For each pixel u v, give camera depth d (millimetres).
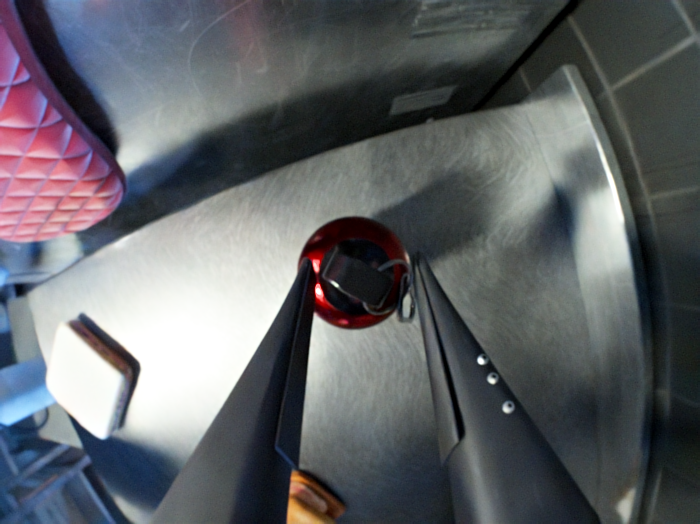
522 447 61
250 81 185
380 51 197
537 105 262
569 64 216
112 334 281
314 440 291
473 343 90
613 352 257
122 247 279
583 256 277
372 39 180
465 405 74
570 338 297
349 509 294
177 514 51
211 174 315
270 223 284
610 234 229
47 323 277
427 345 107
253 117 235
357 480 293
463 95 318
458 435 67
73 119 108
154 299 282
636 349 221
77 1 66
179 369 284
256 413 75
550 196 292
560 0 152
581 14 170
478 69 259
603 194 222
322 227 164
